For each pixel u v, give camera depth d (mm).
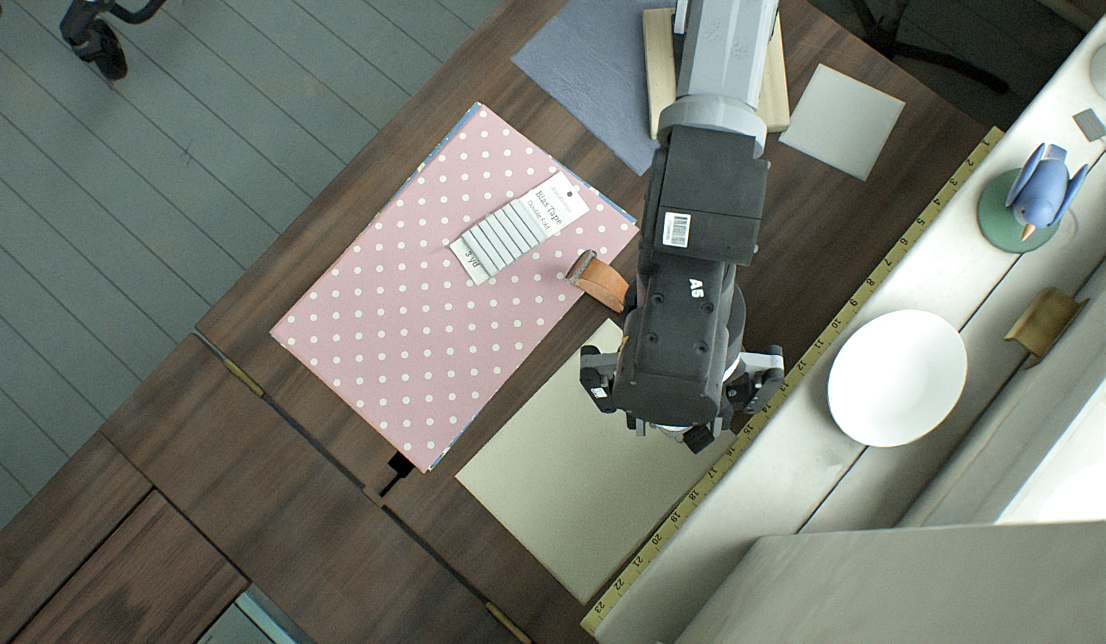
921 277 779
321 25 1892
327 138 1836
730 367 648
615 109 1020
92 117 1874
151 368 1752
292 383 972
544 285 979
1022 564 229
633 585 740
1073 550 209
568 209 994
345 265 996
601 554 917
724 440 934
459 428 951
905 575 309
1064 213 784
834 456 750
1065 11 1800
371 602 919
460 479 940
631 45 1036
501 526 928
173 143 1851
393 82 1855
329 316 984
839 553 427
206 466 957
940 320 745
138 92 1880
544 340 968
